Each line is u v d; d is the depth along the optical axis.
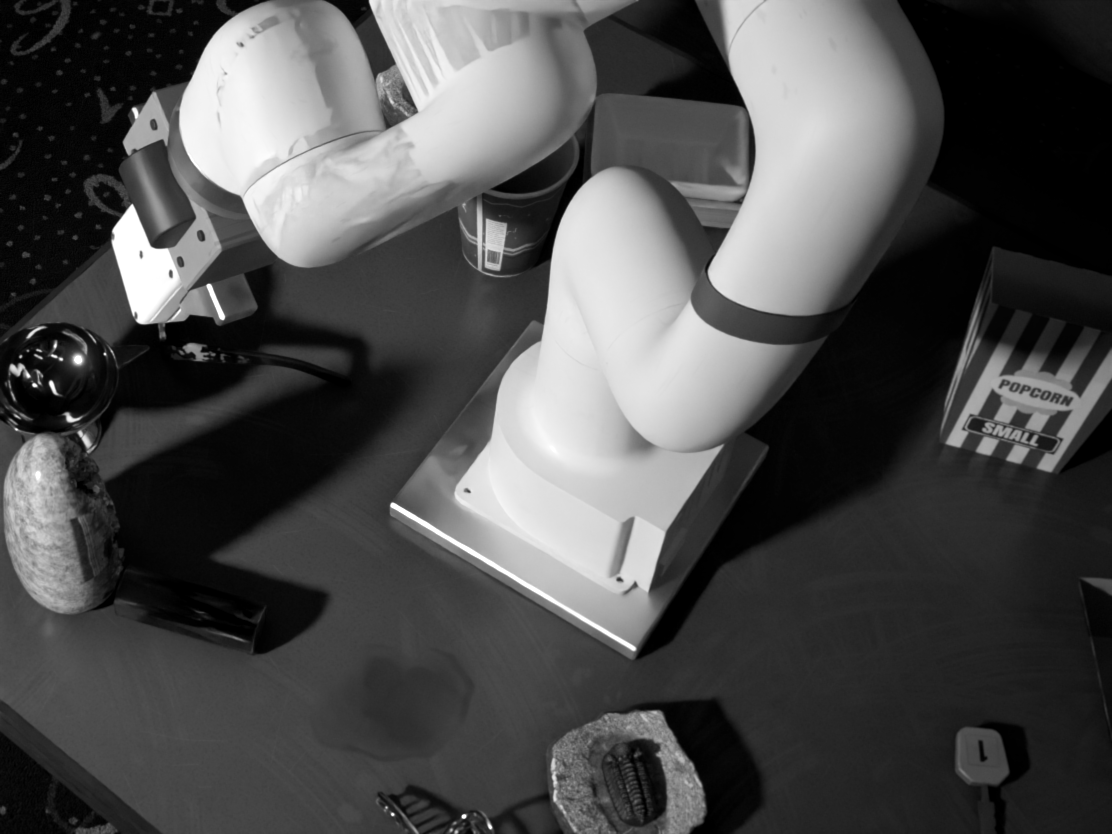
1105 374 1.136
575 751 1.096
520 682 1.147
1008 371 1.166
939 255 1.352
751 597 1.182
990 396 1.193
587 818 1.070
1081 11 1.640
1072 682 1.144
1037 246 1.356
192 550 1.207
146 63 2.512
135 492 1.235
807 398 1.276
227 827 1.092
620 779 1.078
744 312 0.865
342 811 1.097
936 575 1.190
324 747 1.122
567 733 1.103
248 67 0.832
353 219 0.828
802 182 0.808
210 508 1.226
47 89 2.484
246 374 1.293
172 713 1.137
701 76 1.466
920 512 1.219
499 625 1.171
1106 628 1.158
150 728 1.131
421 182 0.816
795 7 0.818
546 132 0.815
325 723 1.132
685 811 1.071
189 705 1.140
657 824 1.069
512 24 0.804
